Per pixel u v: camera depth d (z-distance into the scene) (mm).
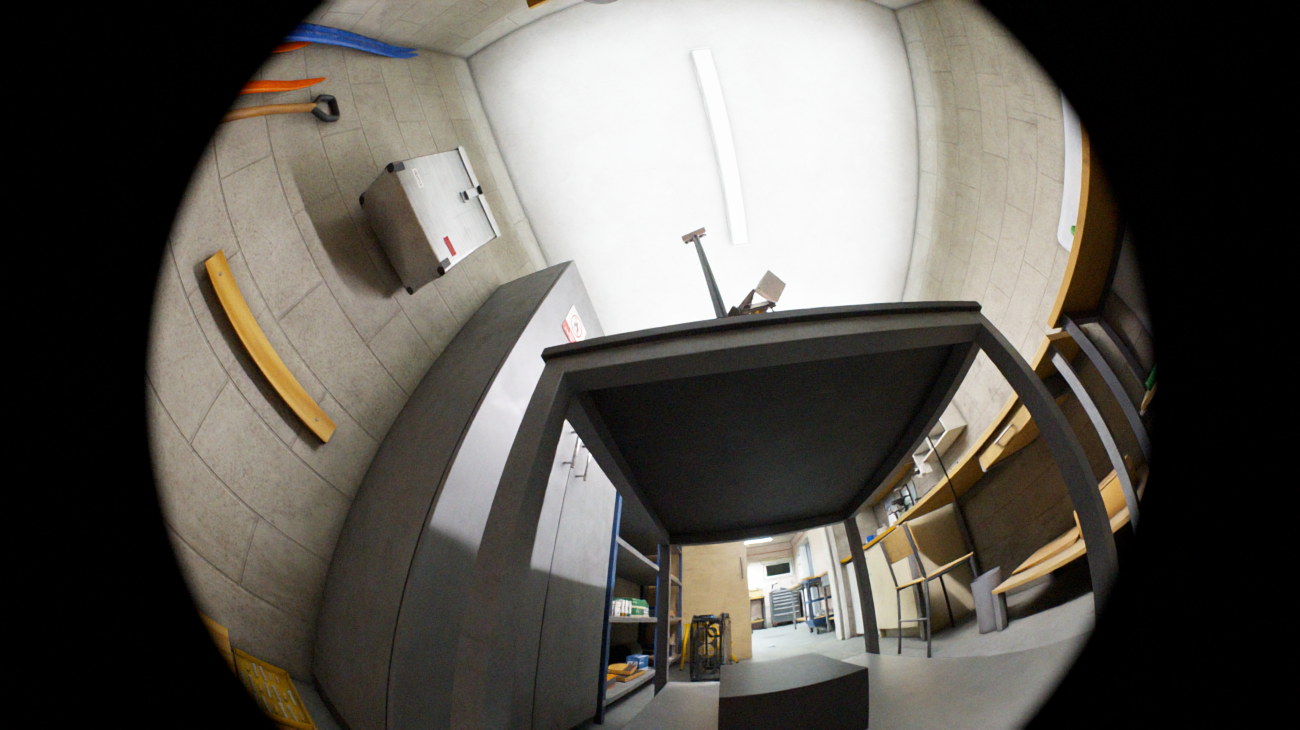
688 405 546
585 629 759
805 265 1726
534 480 320
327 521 361
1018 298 584
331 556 332
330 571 302
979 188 584
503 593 215
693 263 1801
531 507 302
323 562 300
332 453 432
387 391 657
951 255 1052
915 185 1102
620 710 749
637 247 1738
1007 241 543
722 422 579
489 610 197
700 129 1176
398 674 171
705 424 586
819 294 1871
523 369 772
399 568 315
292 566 202
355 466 500
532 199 1485
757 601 5871
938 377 454
